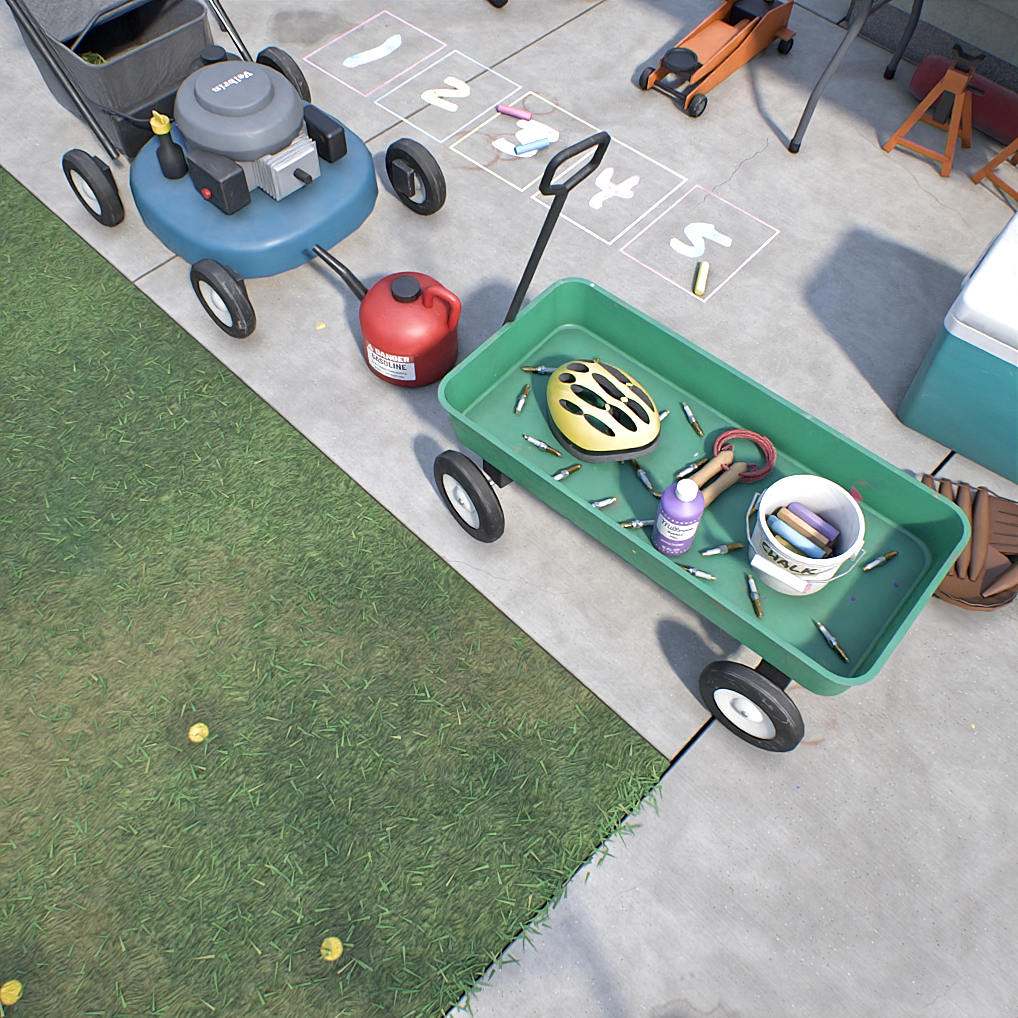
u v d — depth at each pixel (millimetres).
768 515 1731
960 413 2075
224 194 2177
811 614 1675
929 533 1733
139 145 2440
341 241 2370
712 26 2793
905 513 1744
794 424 1791
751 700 1671
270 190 2259
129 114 2369
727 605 1562
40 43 2263
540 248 1636
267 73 2255
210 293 2224
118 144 2491
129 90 2374
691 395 1915
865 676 1504
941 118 2607
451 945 1608
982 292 1892
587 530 1739
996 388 1975
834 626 1664
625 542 1664
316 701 1822
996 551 1987
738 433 1847
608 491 1797
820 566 1588
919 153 2649
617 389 1786
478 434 1756
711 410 1900
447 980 1581
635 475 1817
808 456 1814
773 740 1714
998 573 1969
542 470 1691
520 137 2685
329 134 2277
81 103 2318
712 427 1879
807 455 1814
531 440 1838
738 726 1778
